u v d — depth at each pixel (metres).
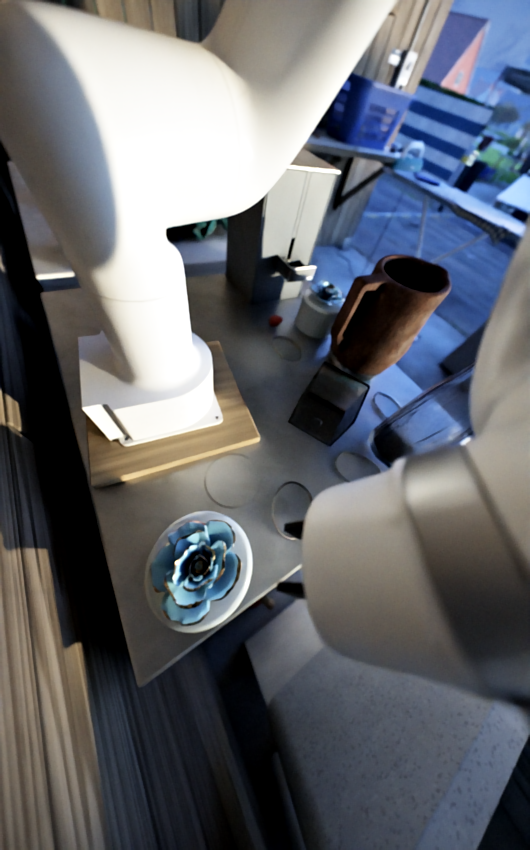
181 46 0.124
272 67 0.131
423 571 0.065
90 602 0.276
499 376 0.090
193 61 0.126
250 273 0.464
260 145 0.156
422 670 0.072
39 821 0.137
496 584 0.055
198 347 0.296
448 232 4.170
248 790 0.599
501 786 0.215
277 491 0.307
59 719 0.177
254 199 0.188
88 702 0.210
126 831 0.193
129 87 0.109
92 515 0.378
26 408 0.315
